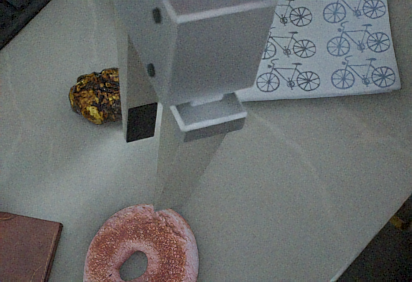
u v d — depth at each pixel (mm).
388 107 567
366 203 544
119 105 549
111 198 554
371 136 560
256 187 552
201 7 258
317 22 577
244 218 545
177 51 266
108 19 602
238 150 562
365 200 545
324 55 567
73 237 546
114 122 573
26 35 601
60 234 544
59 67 590
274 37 575
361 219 541
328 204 545
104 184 558
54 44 597
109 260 516
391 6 594
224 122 302
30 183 561
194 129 297
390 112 566
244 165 558
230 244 539
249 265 534
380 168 552
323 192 548
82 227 548
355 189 548
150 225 519
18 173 564
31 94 584
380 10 572
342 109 568
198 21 257
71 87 567
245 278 531
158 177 371
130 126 415
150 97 404
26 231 537
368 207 543
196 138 304
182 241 512
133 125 416
